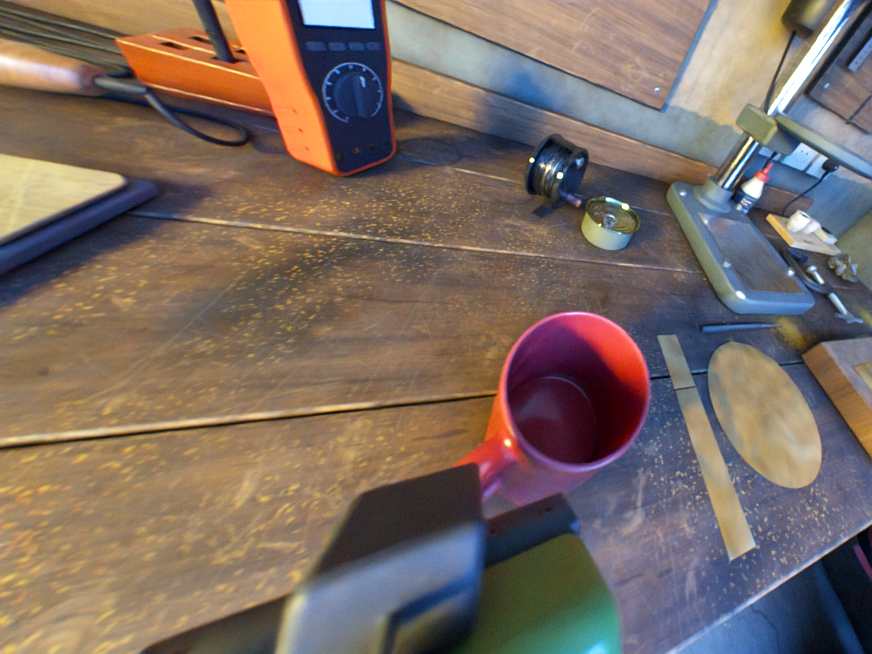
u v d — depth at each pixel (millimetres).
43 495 116
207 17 262
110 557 113
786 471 254
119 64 278
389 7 364
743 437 261
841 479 272
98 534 115
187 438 140
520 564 77
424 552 59
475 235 307
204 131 266
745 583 187
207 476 135
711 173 656
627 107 528
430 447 173
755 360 341
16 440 123
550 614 64
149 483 127
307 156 270
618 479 200
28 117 214
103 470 125
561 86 476
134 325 160
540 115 476
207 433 144
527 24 396
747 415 280
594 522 178
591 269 343
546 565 76
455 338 224
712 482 223
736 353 337
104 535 115
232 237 212
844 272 638
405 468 162
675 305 357
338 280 220
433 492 76
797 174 765
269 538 130
